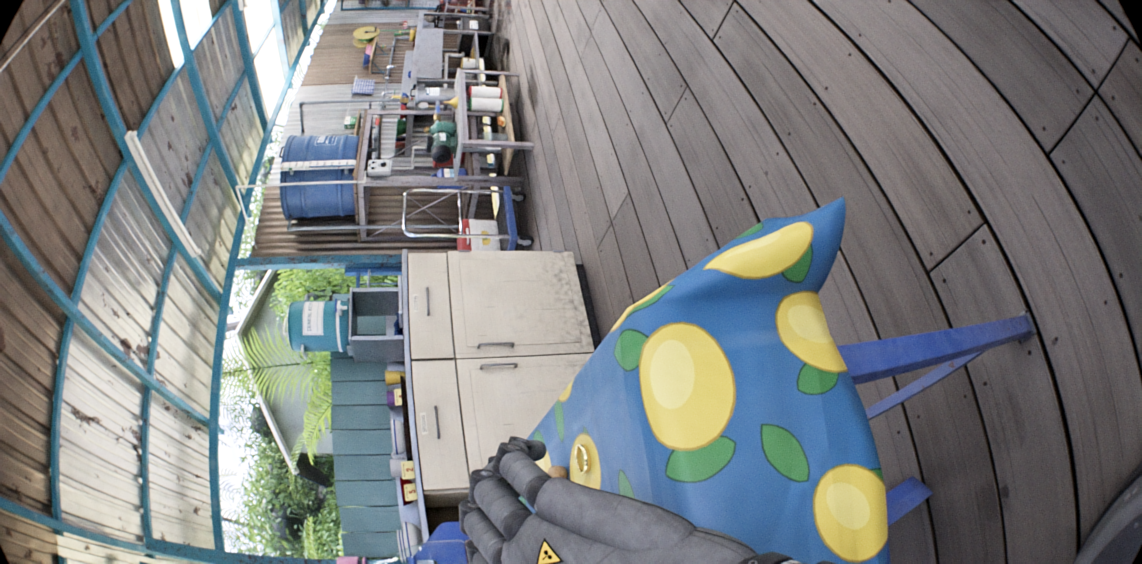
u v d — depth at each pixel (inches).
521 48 149.24
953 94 25.61
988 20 19.95
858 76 34.69
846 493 10.18
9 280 34.68
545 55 123.07
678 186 65.22
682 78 62.47
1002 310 23.67
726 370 11.51
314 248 150.21
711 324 12.10
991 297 24.64
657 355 11.41
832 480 10.32
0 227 29.31
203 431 114.01
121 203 76.59
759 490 9.99
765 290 12.64
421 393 74.79
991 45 20.60
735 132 52.69
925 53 27.13
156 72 82.81
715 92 55.53
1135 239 11.66
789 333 12.55
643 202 75.03
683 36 60.83
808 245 12.26
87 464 52.93
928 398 29.90
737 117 52.05
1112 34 8.80
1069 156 16.53
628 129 78.87
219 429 112.04
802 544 9.45
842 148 38.04
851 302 38.26
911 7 26.90
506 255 92.37
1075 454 15.72
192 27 96.34
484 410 76.10
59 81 40.04
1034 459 19.33
